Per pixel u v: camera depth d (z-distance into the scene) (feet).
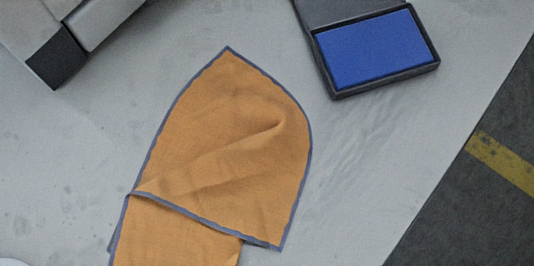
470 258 3.660
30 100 1.478
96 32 1.430
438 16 1.554
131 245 1.305
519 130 4.026
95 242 1.317
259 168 1.358
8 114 1.463
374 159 1.386
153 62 1.515
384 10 1.505
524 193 3.830
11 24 1.150
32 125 1.448
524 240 3.694
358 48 1.462
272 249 1.293
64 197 1.365
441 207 3.810
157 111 1.454
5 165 1.403
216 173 1.341
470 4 1.569
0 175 1.392
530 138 3.997
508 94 4.148
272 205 1.339
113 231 1.328
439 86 1.464
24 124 1.450
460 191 3.852
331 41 1.473
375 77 1.427
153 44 1.538
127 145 1.418
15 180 1.386
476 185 3.866
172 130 1.426
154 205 1.344
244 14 1.570
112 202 1.357
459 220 3.768
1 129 1.445
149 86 1.485
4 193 1.372
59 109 1.465
